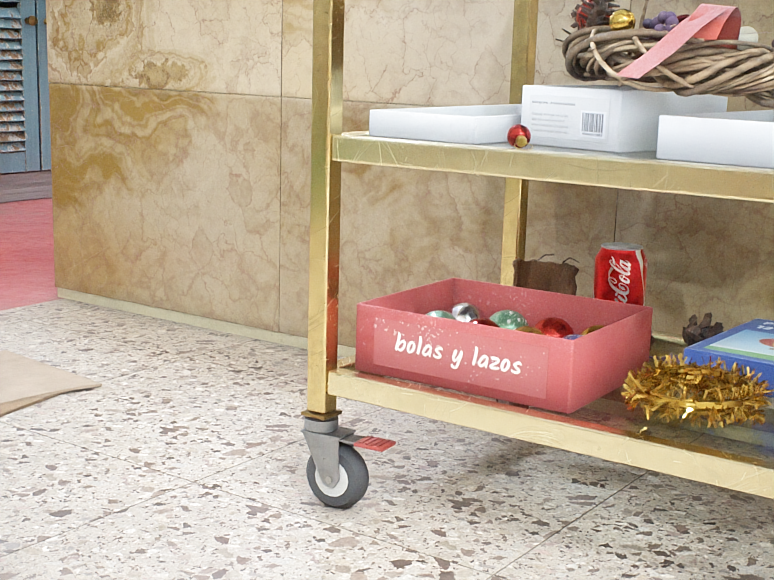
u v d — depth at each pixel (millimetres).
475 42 1721
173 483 1375
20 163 3676
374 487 1381
